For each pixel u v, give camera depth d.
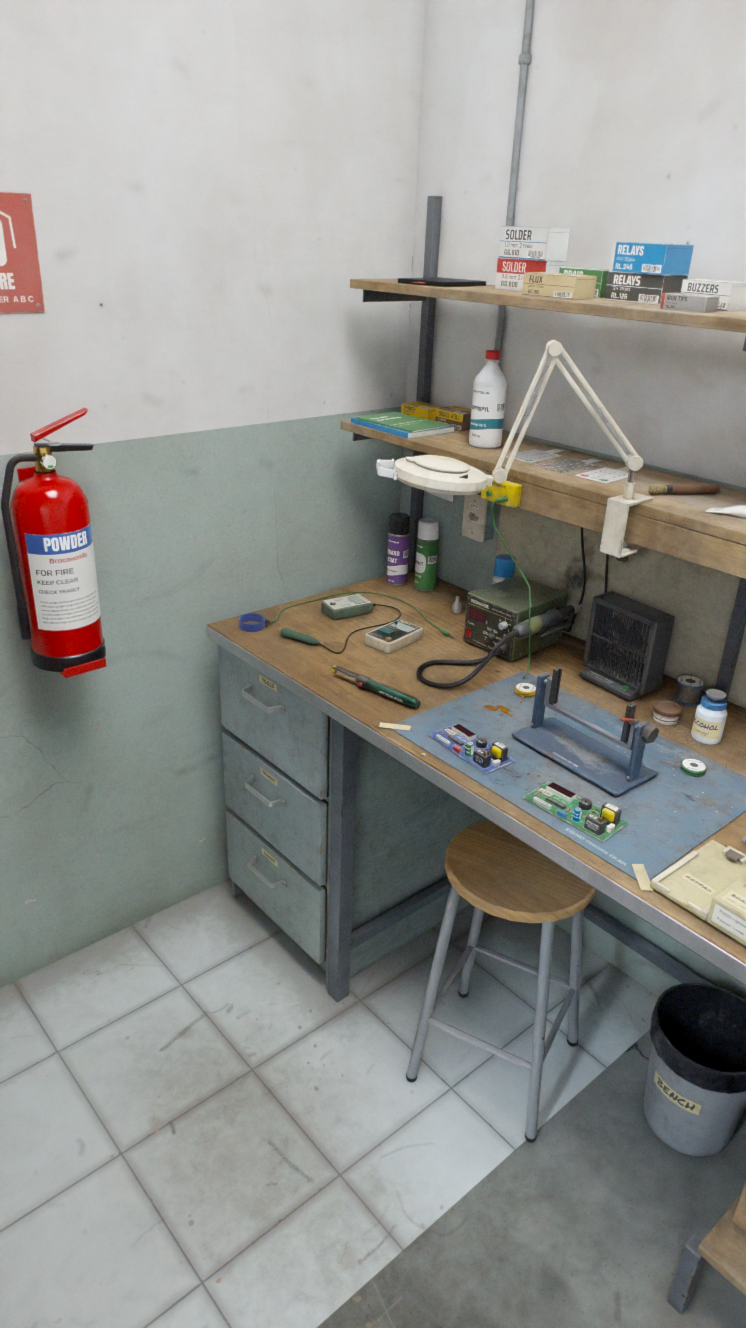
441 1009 2.177
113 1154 1.809
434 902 2.390
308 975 2.260
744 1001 1.870
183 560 2.089
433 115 2.044
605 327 1.851
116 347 1.801
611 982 2.276
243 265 1.919
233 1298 1.575
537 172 1.876
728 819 1.470
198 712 2.284
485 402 1.893
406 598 2.305
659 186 1.684
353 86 1.937
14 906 2.127
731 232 1.605
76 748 2.082
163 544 2.038
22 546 1.703
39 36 1.520
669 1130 1.848
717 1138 1.818
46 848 2.128
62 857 2.168
